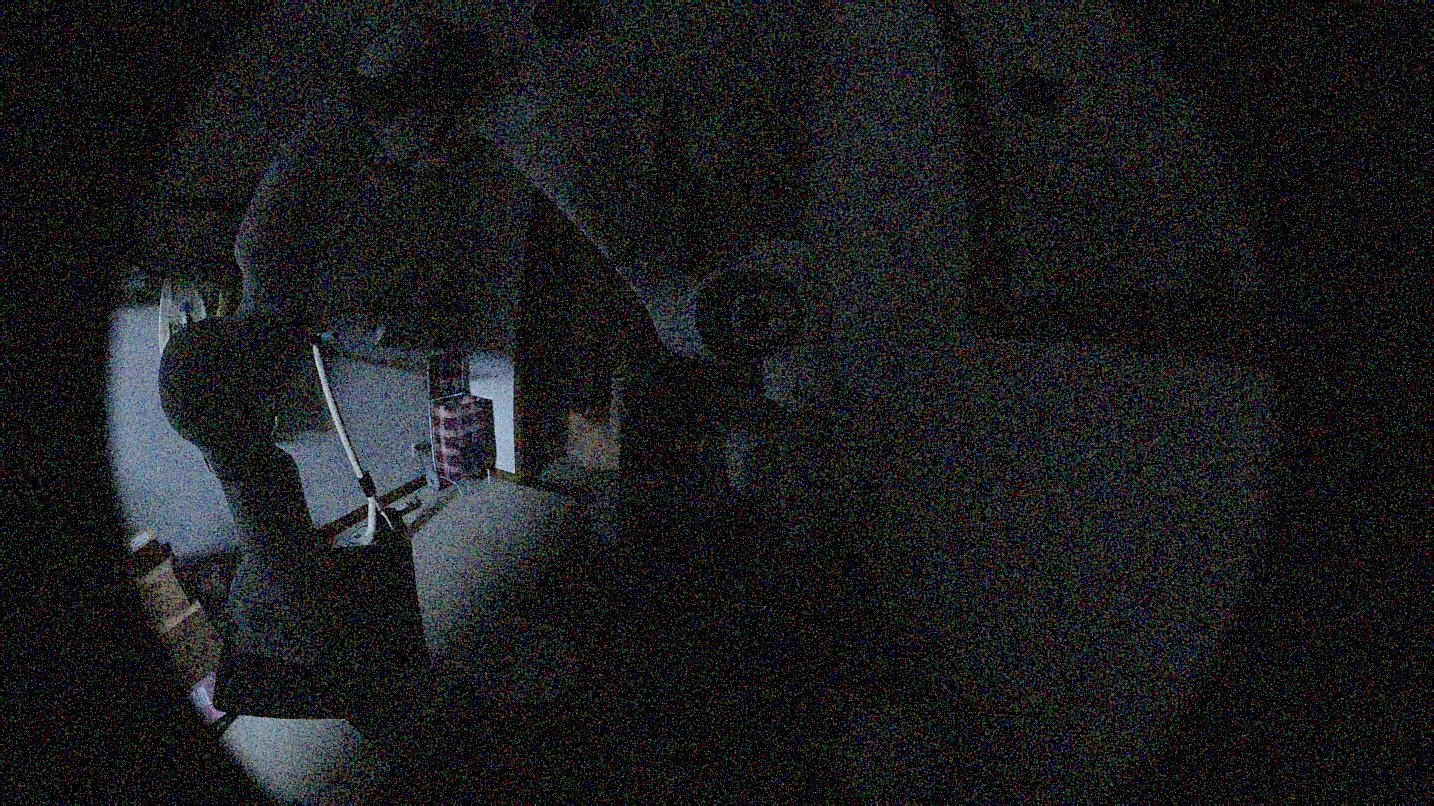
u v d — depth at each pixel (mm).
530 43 1012
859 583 363
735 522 500
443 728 127
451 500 1893
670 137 956
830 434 406
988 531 193
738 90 1471
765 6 799
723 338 314
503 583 1335
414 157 217
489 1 650
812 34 918
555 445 2863
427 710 599
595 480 391
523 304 2062
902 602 284
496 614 1140
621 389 3376
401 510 1573
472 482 2184
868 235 537
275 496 179
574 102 215
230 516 532
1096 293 100
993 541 185
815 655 246
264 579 151
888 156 424
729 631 270
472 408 1986
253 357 149
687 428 2091
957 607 199
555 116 214
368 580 332
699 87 1479
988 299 208
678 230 1650
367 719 219
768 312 317
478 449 2055
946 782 101
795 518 459
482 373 2197
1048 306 141
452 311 1800
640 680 219
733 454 394
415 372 1830
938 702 166
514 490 2210
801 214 1322
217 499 474
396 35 97
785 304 322
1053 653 91
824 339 366
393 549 418
